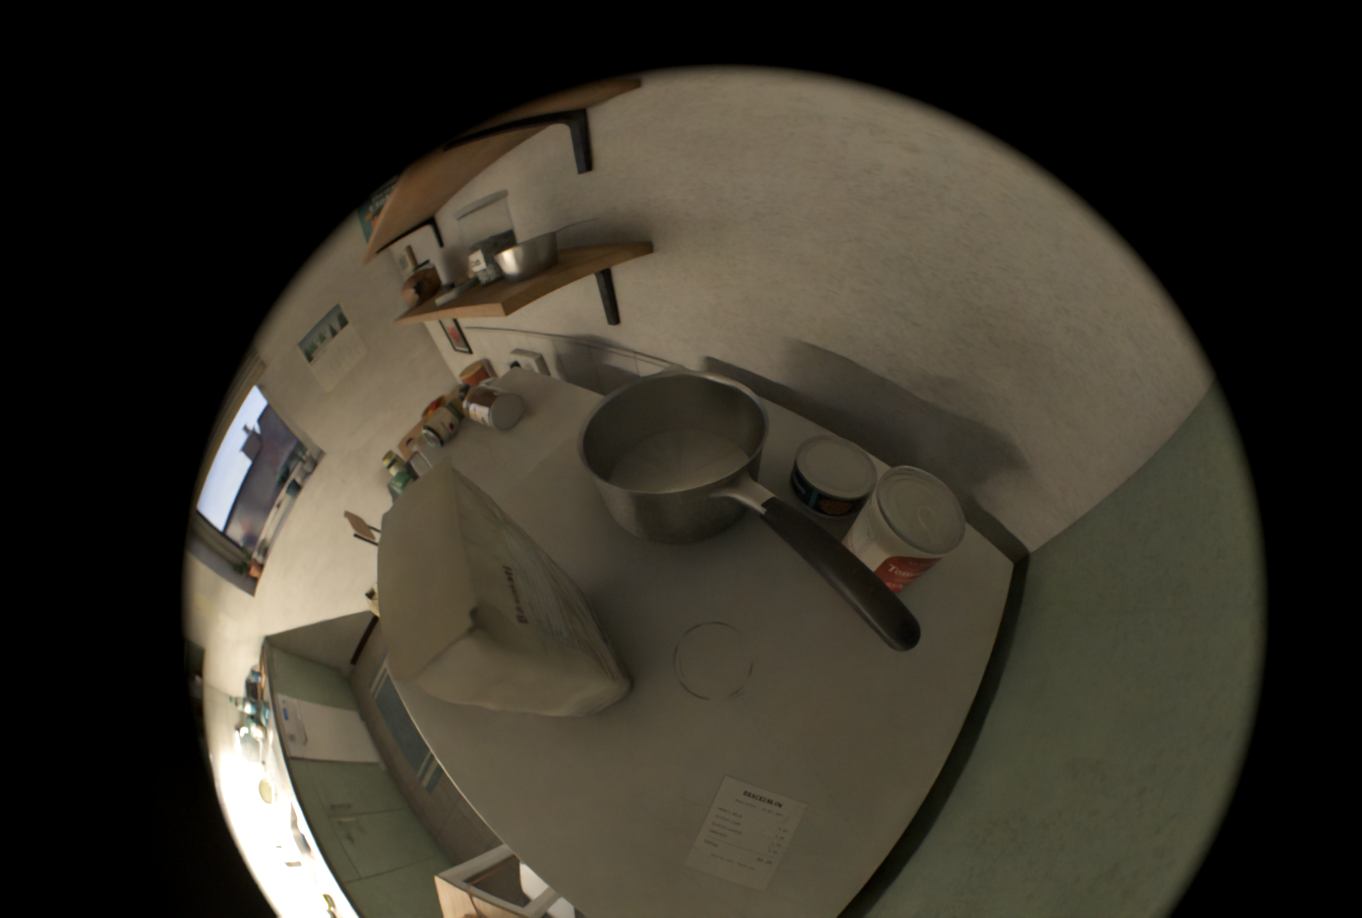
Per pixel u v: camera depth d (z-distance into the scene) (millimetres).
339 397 598
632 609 287
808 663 274
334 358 419
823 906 202
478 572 103
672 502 242
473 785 228
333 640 1180
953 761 269
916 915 154
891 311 222
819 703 263
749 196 160
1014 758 189
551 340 555
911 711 259
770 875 214
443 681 89
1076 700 152
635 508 254
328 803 547
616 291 371
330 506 875
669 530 280
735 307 321
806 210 156
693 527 280
